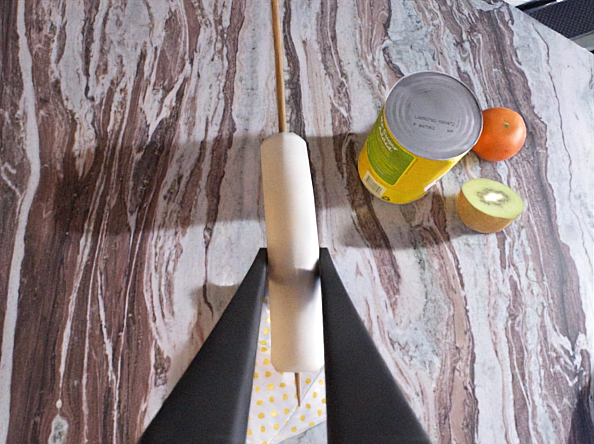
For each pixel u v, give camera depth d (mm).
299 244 202
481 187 409
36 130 425
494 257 421
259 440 347
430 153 334
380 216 425
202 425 124
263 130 442
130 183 417
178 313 386
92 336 376
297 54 470
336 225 419
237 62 462
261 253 210
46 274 388
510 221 389
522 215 435
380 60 475
